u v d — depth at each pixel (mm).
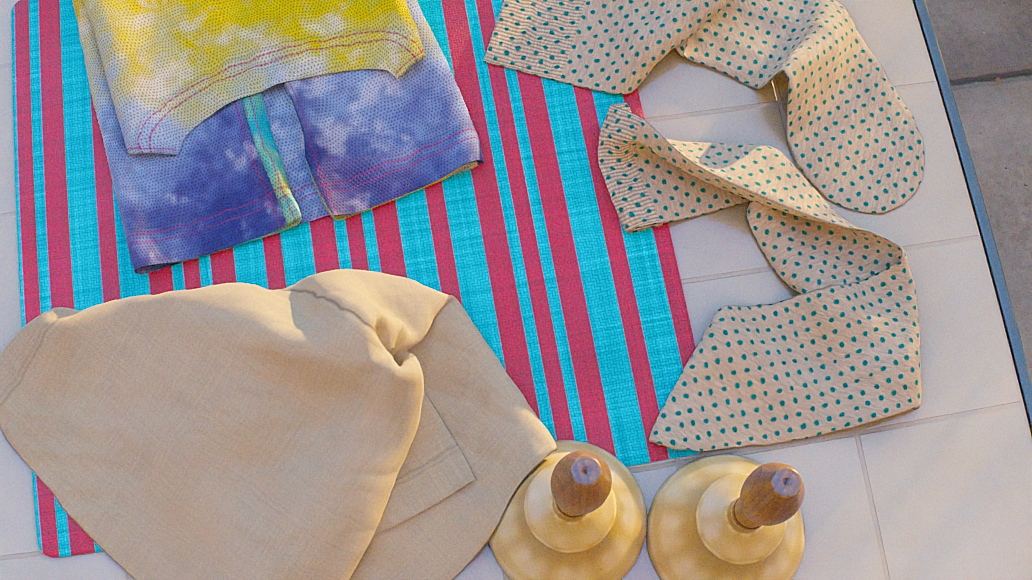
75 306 724
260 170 739
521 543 662
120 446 695
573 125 759
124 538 681
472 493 687
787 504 543
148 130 744
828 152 754
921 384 713
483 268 732
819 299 713
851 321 709
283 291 718
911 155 754
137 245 723
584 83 766
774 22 781
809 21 774
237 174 743
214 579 671
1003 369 716
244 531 671
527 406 693
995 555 683
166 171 745
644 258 734
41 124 759
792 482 537
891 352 703
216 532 675
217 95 755
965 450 702
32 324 713
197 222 735
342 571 666
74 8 780
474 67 771
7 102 766
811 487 695
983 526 688
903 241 740
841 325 710
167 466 684
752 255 737
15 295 727
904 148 755
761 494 547
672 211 739
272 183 736
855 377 705
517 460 677
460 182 748
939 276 733
